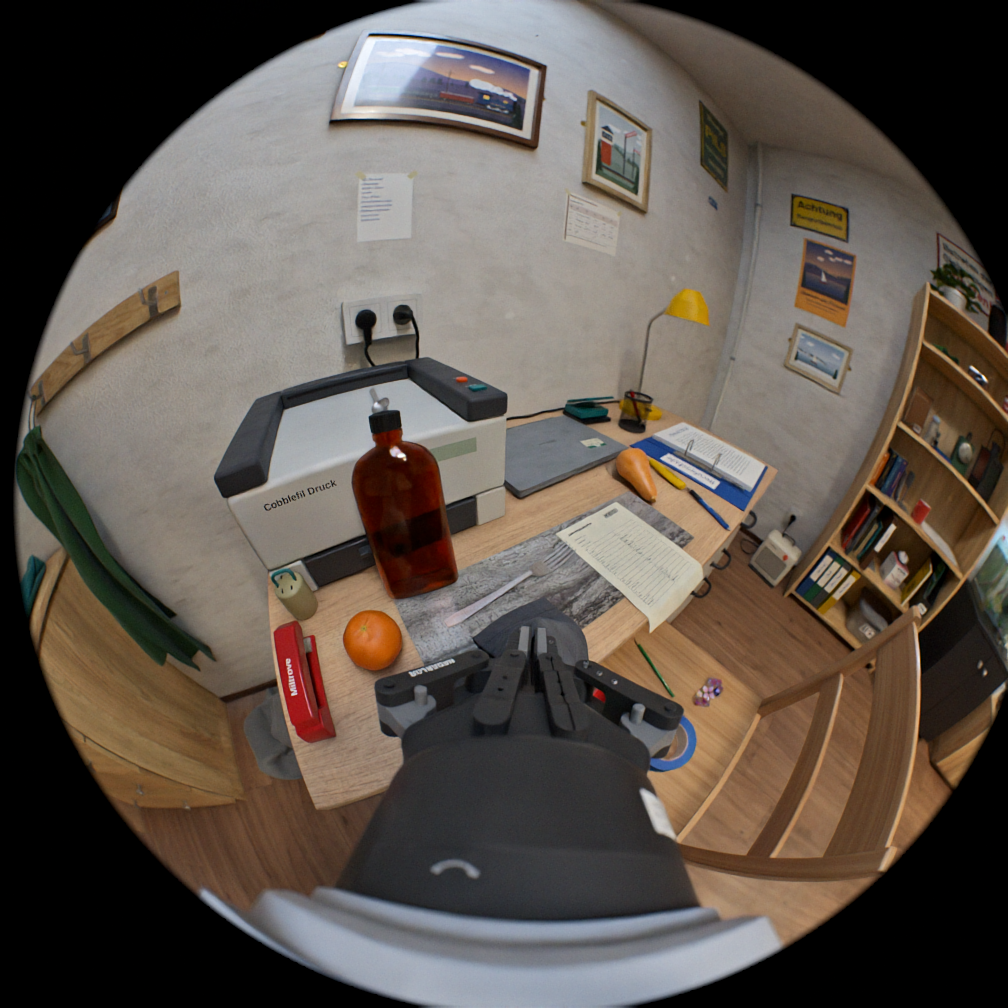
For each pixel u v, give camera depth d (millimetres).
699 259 857
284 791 442
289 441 300
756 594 1234
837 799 320
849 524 962
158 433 265
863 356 706
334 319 417
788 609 1143
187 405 296
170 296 163
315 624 291
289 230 260
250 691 657
